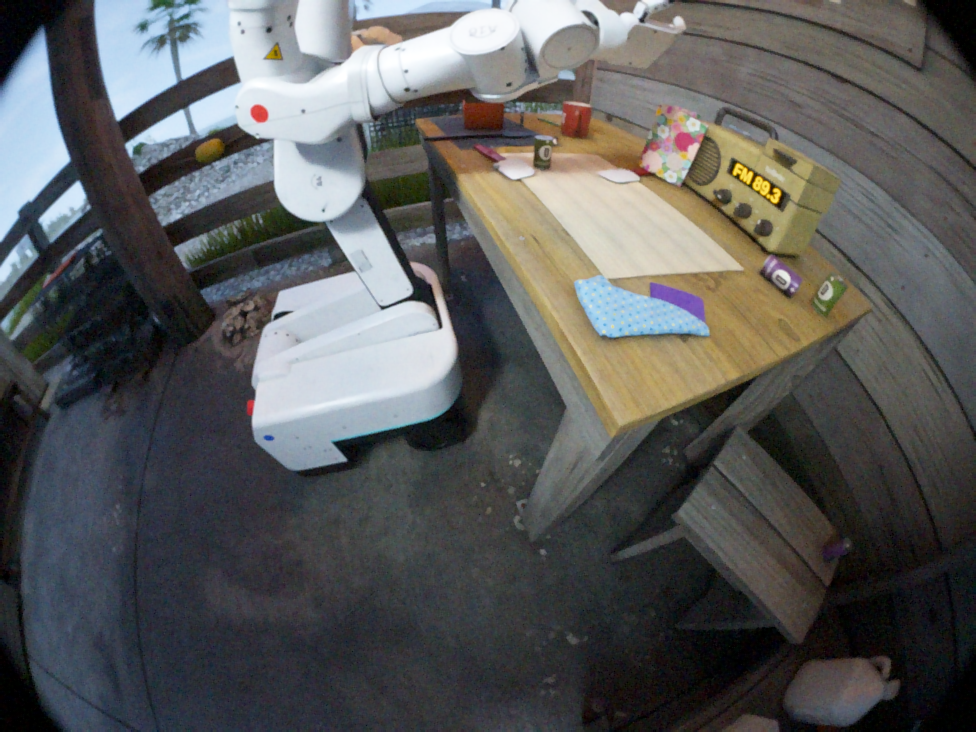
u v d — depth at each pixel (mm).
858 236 366
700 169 484
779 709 267
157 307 1054
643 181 537
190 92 659
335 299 815
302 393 673
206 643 522
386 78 264
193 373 1162
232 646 544
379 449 996
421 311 744
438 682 581
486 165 542
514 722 510
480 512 883
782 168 310
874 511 375
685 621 614
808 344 279
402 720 500
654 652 608
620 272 324
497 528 854
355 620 670
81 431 877
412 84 273
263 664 535
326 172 427
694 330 264
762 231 375
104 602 442
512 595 737
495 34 221
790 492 453
